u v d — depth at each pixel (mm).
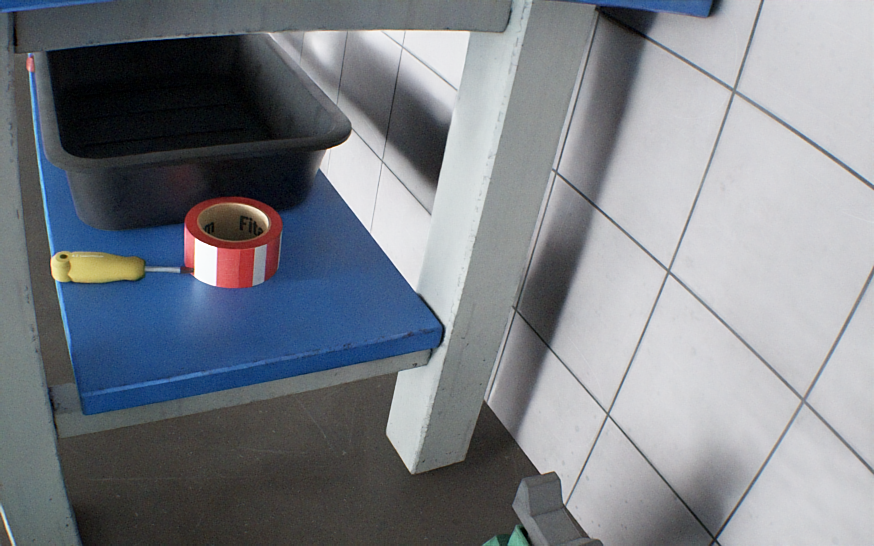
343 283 881
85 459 900
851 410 591
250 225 897
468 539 916
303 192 981
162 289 817
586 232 879
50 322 1084
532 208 797
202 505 885
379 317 843
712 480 750
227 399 784
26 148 1479
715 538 751
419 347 849
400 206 1263
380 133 1288
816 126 587
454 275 821
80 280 795
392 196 1282
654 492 831
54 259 780
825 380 614
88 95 1161
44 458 686
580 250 893
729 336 712
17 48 485
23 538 732
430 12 631
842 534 605
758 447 692
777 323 658
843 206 576
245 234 906
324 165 1513
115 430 949
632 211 808
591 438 920
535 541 604
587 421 923
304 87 1036
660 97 745
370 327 827
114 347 731
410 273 1265
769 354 670
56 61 1140
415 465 973
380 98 1270
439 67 1098
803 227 618
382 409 1073
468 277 813
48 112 872
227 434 984
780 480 669
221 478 924
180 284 829
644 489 845
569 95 729
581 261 894
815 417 627
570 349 935
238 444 974
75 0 407
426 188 1182
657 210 776
